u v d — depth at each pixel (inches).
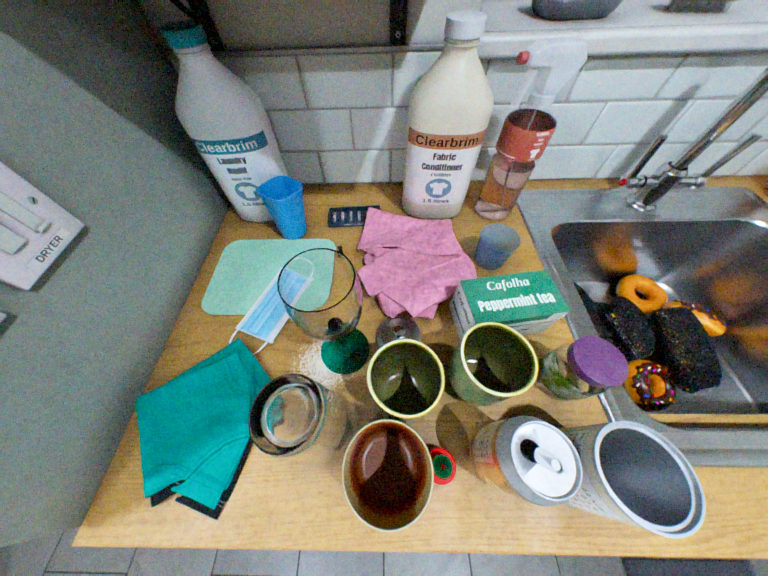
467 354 14.12
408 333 15.12
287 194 18.79
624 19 15.36
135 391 13.66
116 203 12.76
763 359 19.48
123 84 13.16
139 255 13.94
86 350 11.43
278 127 19.23
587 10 14.99
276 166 17.83
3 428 8.92
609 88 17.03
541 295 13.32
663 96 17.38
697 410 19.80
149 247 14.54
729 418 14.00
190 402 13.05
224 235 20.25
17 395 9.27
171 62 16.08
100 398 11.97
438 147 15.62
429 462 9.21
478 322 12.60
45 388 10.03
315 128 19.28
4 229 8.63
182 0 13.98
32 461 9.65
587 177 22.59
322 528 10.86
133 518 11.20
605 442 11.00
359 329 15.67
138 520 11.16
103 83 12.21
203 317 16.39
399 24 14.44
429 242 18.11
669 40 14.48
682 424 13.91
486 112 14.23
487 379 13.61
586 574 34.11
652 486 9.31
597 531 10.59
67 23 10.83
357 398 13.57
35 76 9.82
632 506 9.57
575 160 21.26
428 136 15.21
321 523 10.95
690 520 7.64
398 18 13.89
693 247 22.20
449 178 17.32
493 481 9.88
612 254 22.99
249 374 13.89
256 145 16.00
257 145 16.04
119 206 12.91
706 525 10.61
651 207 20.13
